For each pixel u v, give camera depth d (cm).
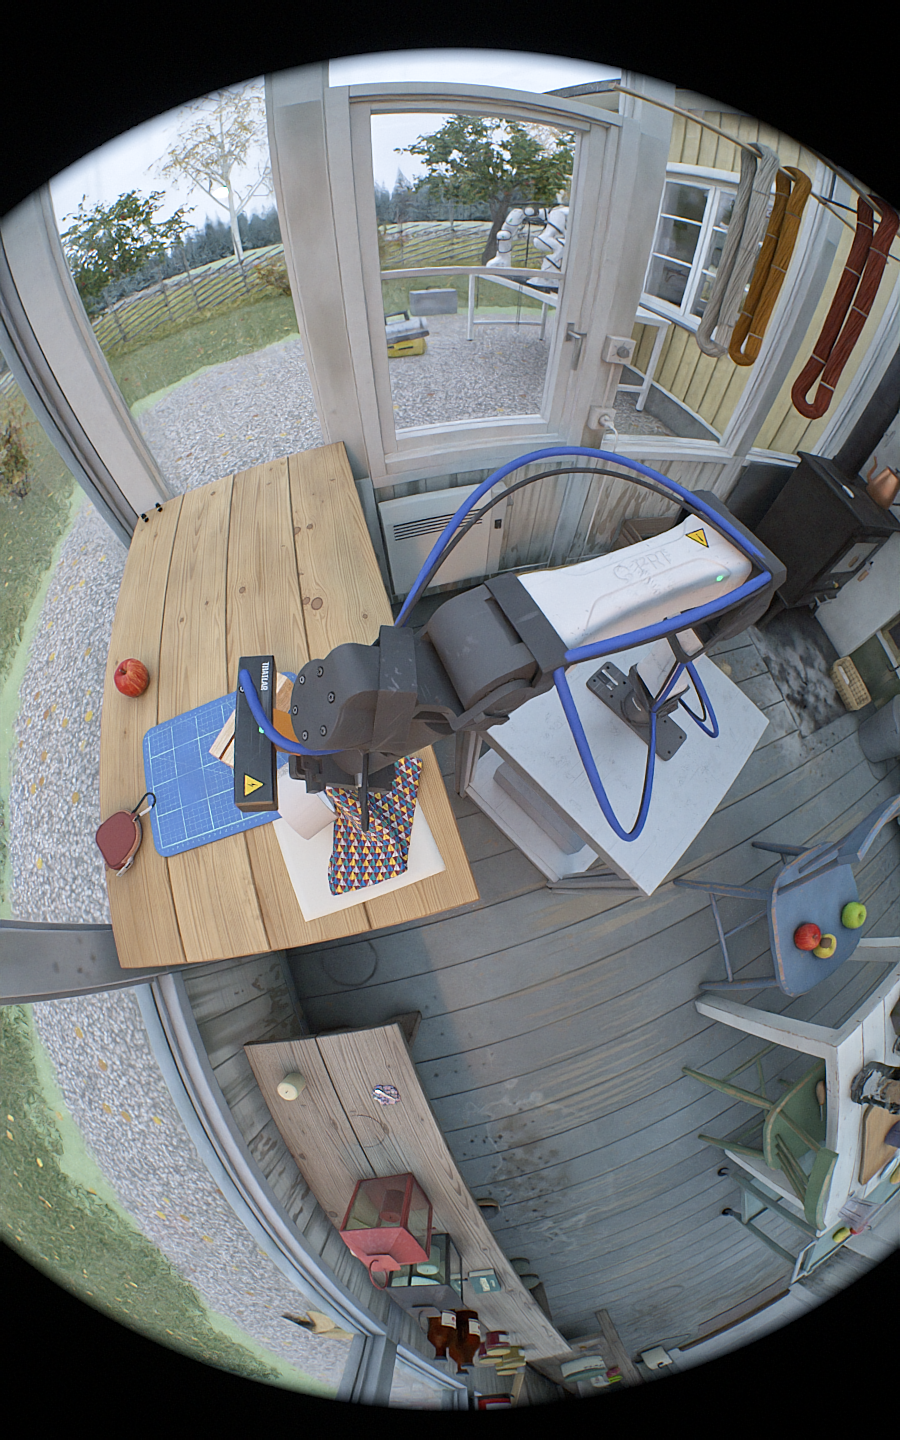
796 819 127.2
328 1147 56.7
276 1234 34.2
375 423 86.6
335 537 72.8
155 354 372.0
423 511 112.9
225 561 71.4
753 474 125.6
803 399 48.2
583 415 97.0
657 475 24.8
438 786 55.8
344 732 24.2
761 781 133.1
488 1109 94.3
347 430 86.4
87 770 132.2
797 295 46.1
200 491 81.5
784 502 119.0
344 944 114.6
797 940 70.3
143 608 67.9
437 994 109.5
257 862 51.6
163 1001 55.1
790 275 41.6
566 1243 65.6
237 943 47.3
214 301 499.3
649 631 22.9
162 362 340.0
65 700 144.2
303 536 73.1
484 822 129.0
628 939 114.8
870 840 49.3
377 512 116.1
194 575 70.4
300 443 207.3
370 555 70.8
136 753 56.9
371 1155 56.5
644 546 26.1
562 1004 107.8
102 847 48.8
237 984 80.0
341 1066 65.2
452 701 28.2
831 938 66.8
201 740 57.5
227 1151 43.7
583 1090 95.9
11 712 142.0
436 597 160.2
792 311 53.0
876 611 124.5
